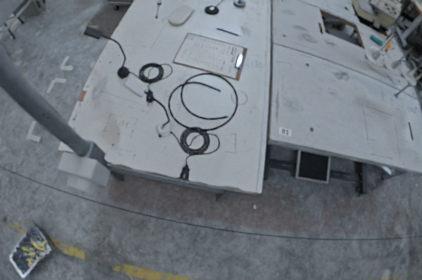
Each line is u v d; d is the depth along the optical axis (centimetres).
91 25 207.7
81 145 29.0
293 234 153.6
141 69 98.4
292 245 150.4
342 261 147.9
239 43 111.5
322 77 108.8
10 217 128.9
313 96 103.0
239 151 89.6
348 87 109.2
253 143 91.5
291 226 155.7
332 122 99.0
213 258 142.3
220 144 89.8
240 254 145.1
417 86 243.2
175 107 93.5
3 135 152.0
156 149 86.1
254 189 84.7
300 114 98.1
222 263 141.6
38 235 126.0
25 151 150.8
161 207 151.3
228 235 149.3
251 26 118.1
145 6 116.5
